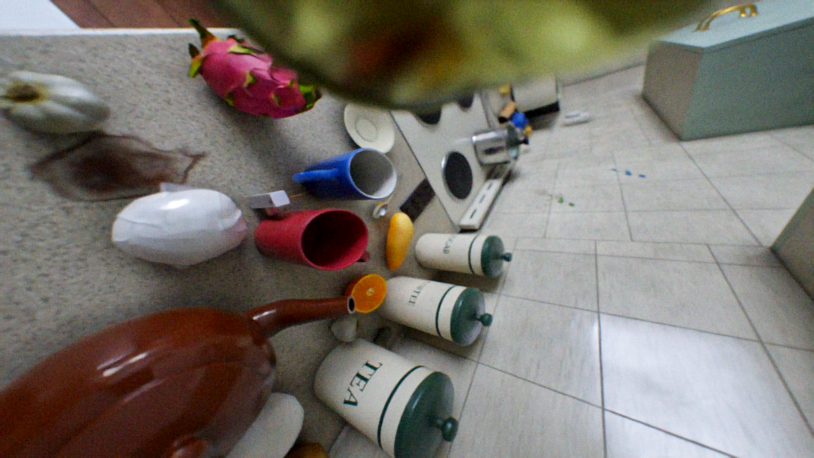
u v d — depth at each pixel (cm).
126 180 19.0
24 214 15.6
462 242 44.8
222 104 24.2
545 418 28.7
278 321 21.8
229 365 14.8
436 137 59.5
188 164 22.1
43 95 14.3
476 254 41.8
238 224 20.8
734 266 36.2
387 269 43.2
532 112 132.8
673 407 26.0
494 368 35.3
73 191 17.1
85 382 11.7
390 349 43.3
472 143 77.9
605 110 119.2
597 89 166.0
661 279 38.2
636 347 31.7
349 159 25.1
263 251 25.6
